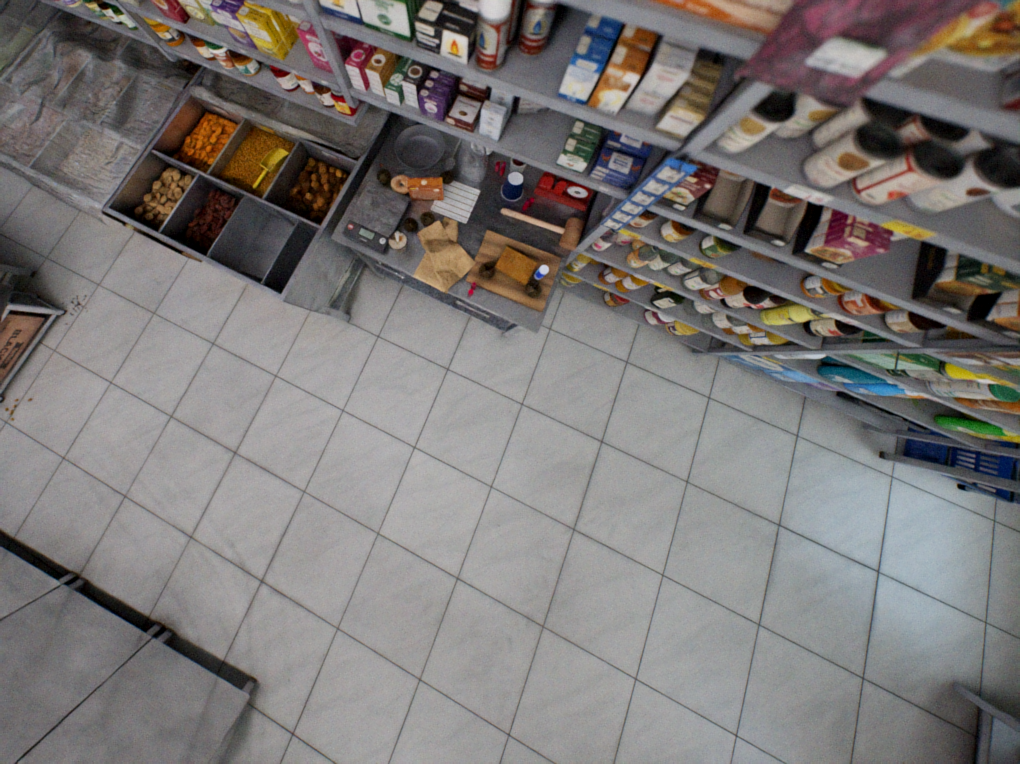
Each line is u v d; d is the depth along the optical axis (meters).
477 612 1.858
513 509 1.966
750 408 2.028
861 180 0.713
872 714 1.678
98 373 2.278
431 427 2.093
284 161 1.634
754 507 1.908
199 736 1.522
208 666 1.862
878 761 1.636
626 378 2.102
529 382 2.126
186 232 1.639
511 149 1.087
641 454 1.999
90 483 2.116
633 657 1.778
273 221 1.743
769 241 0.964
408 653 1.830
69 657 1.609
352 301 2.307
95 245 2.506
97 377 2.272
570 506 1.955
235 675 1.846
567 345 2.167
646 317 2.009
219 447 2.128
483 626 1.842
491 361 2.167
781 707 1.701
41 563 2.024
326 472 2.063
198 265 2.426
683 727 1.702
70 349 2.327
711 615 1.803
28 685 1.466
